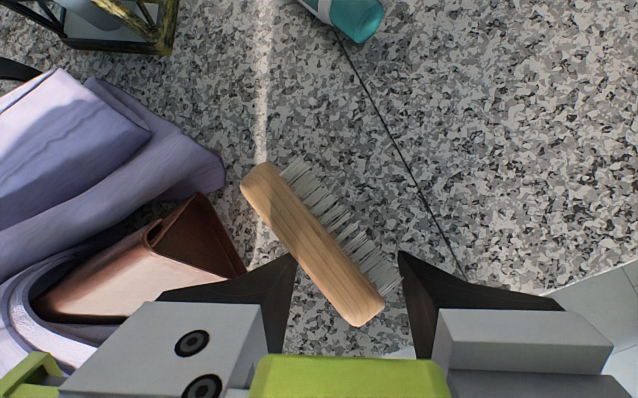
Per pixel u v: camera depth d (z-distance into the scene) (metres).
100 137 0.148
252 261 0.167
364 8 0.127
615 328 0.852
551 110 0.137
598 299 0.861
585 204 0.134
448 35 0.146
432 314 0.082
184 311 0.078
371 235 0.153
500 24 0.141
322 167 0.158
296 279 0.162
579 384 0.064
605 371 0.857
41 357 0.076
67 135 0.141
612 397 0.061
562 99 0.136
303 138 0.161
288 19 0.162
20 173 0.143
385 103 0.152
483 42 0.142
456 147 0.145
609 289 0.855
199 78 0.173
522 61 0.139
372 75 0.153
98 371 0.061
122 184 0.136
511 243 0.140
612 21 0.132
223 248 0.166
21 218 0.158
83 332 0.126
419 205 0.149
